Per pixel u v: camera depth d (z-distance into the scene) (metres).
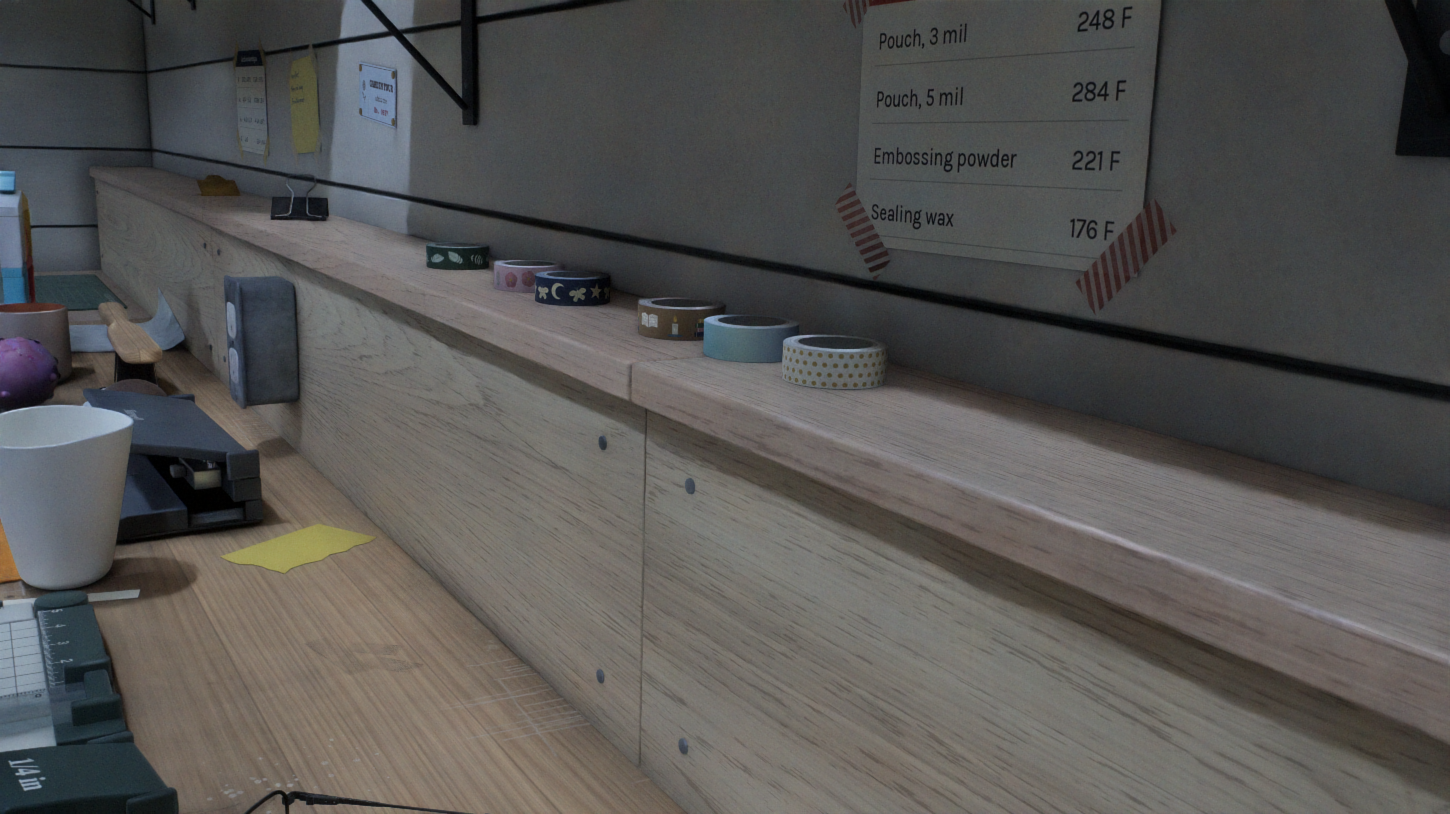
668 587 0.536
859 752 0.429
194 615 0.738
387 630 0.725
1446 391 0.363
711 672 0.511
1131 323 0.440
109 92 2.299
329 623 0.732
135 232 1.894
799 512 0.447
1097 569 0.320
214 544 0.861
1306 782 0.283
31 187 2.264
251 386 1.055
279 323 1.056
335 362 0.970
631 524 0.561
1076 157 0.452
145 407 0.982
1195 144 0.411
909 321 0.541
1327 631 0.267
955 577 0.379
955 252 0.510
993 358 0.499
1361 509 0.346
